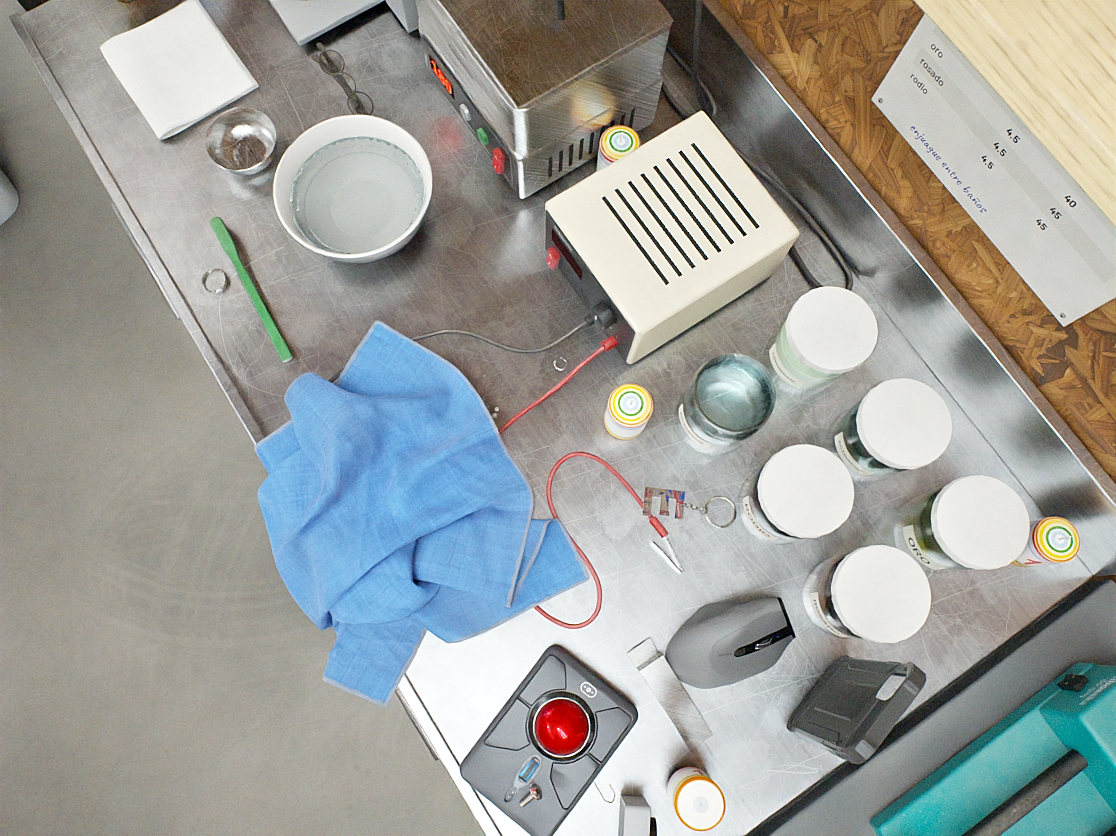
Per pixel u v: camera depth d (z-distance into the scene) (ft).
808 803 2.287
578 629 2.376
